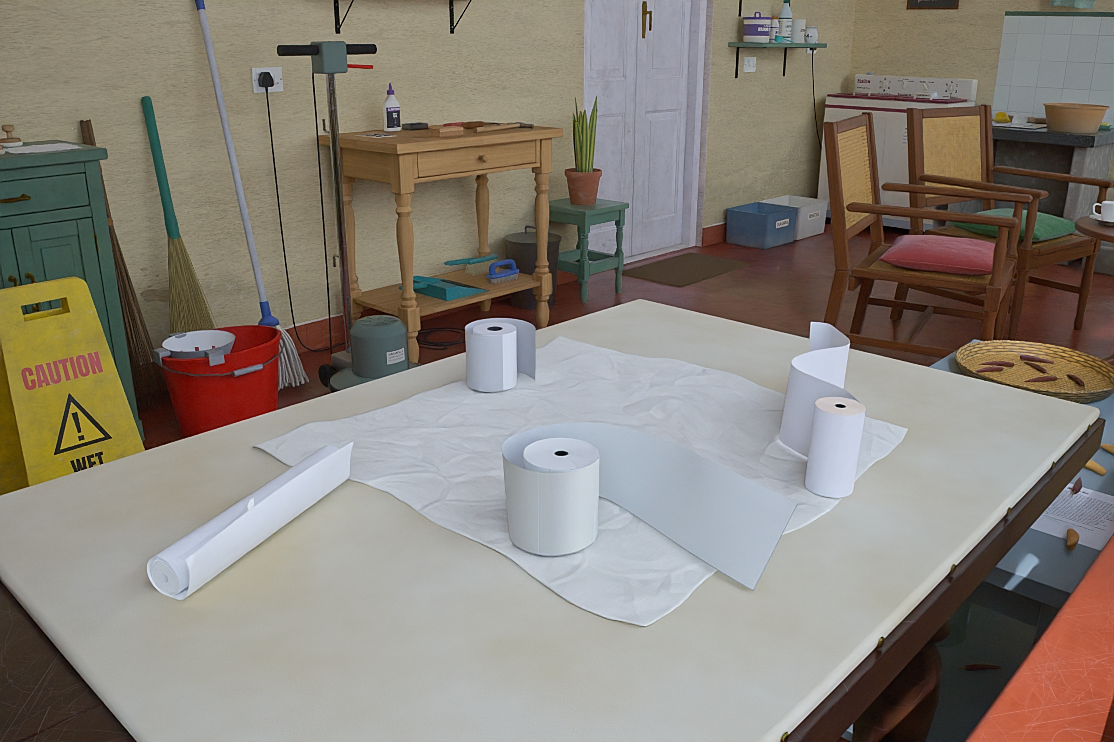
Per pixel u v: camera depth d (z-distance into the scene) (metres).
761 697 0.487
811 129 5.934
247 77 3.106
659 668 0.510
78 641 0.528
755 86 5.351
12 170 2.307
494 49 3.866
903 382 0.938
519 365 0.949
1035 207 3.348
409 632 0.541
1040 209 5.401
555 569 0.603
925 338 3.707
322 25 3.264
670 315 1.162
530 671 0.508
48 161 2.348
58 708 0.491
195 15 2.926
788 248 5.291
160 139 2.941
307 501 0.663
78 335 2.117
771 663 0.514
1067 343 3.654
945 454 0.774
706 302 4.199
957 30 5.591
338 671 0.506
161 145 2.949
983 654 1.567
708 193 5.253
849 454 0.685
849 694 0.511
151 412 2.951
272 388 2.840
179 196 3.033
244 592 0.578
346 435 0.807
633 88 4.727
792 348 1.040
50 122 2.688
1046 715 0.499
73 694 0.502
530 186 4.210
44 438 2.059
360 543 0.636
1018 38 5.363
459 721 0.470
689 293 4.346
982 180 4.009
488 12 3.796
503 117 3.993
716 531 0.604
